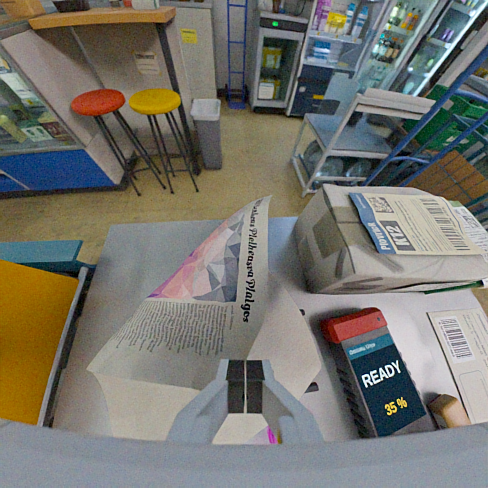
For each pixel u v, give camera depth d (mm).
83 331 144
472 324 172
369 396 119
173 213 1183
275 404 57
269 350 124
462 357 155
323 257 148
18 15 560
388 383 124
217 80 2035
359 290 148
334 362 149
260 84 1714
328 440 122
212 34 1492
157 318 116
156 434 111
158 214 1169
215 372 95
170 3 1172
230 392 65
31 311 114
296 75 1645
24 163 886
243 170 1468
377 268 110
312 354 137
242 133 1771
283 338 129
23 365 105
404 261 111
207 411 53
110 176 1075
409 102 730
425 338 164
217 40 1682
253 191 1350
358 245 119
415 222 126
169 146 1436
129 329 113
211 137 1160
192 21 1291
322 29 1397
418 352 157
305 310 169
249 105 2138
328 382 141
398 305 179
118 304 157
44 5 1053
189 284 127
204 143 1201
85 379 128
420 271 108
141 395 123
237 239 140
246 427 109
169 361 101
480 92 827
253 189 1361
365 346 136
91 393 124
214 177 1395
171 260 183
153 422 114
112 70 913
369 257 114
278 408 55
